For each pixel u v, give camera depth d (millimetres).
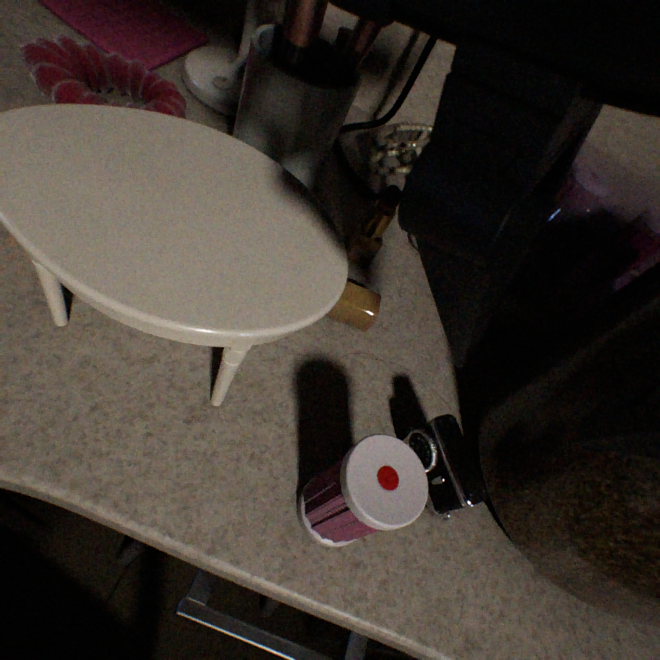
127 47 330
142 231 148
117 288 133
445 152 73
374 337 273
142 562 802
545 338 310
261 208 178
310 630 832
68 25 321
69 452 172
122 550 767
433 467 210
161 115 186
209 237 158
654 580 175
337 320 269
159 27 366
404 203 76
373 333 275
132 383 198
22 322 193
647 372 110
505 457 221
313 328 258
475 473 203
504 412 235
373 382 253
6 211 132
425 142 365
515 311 300
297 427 219
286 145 257
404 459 163
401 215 79
